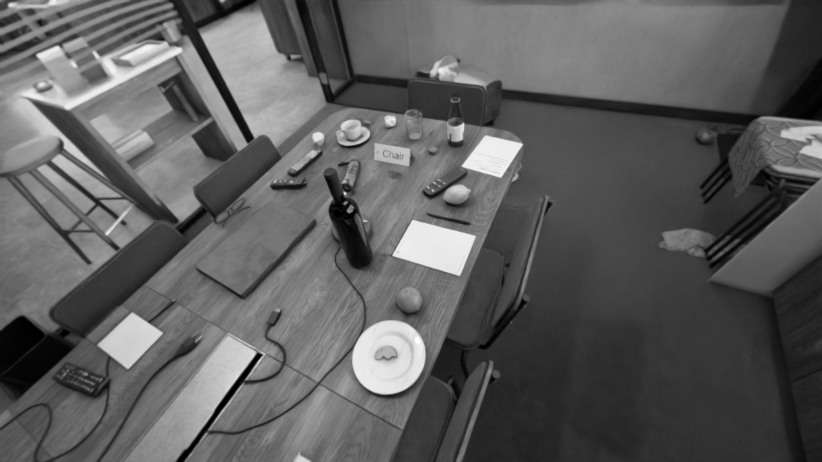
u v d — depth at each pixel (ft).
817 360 3.643
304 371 2.579
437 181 3.759
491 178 3.764
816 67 5.852
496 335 3.154
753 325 4.655
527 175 7.262
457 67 8.806
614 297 5.182
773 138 4.462
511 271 3.150
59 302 3.105
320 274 3.178
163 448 2.343
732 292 4.999
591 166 7.193
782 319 4.296
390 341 2.632
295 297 3.041
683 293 5.084
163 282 3.362
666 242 5.635
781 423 3.906
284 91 11.683
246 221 3.697
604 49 7.635
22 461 2.407
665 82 7.553
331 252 3.342
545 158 7.558
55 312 3.065
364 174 4.106
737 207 6.004
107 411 2.568
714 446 3.846
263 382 2.563
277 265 3.319
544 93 8.909
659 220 6.033
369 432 2.248
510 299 2.597
